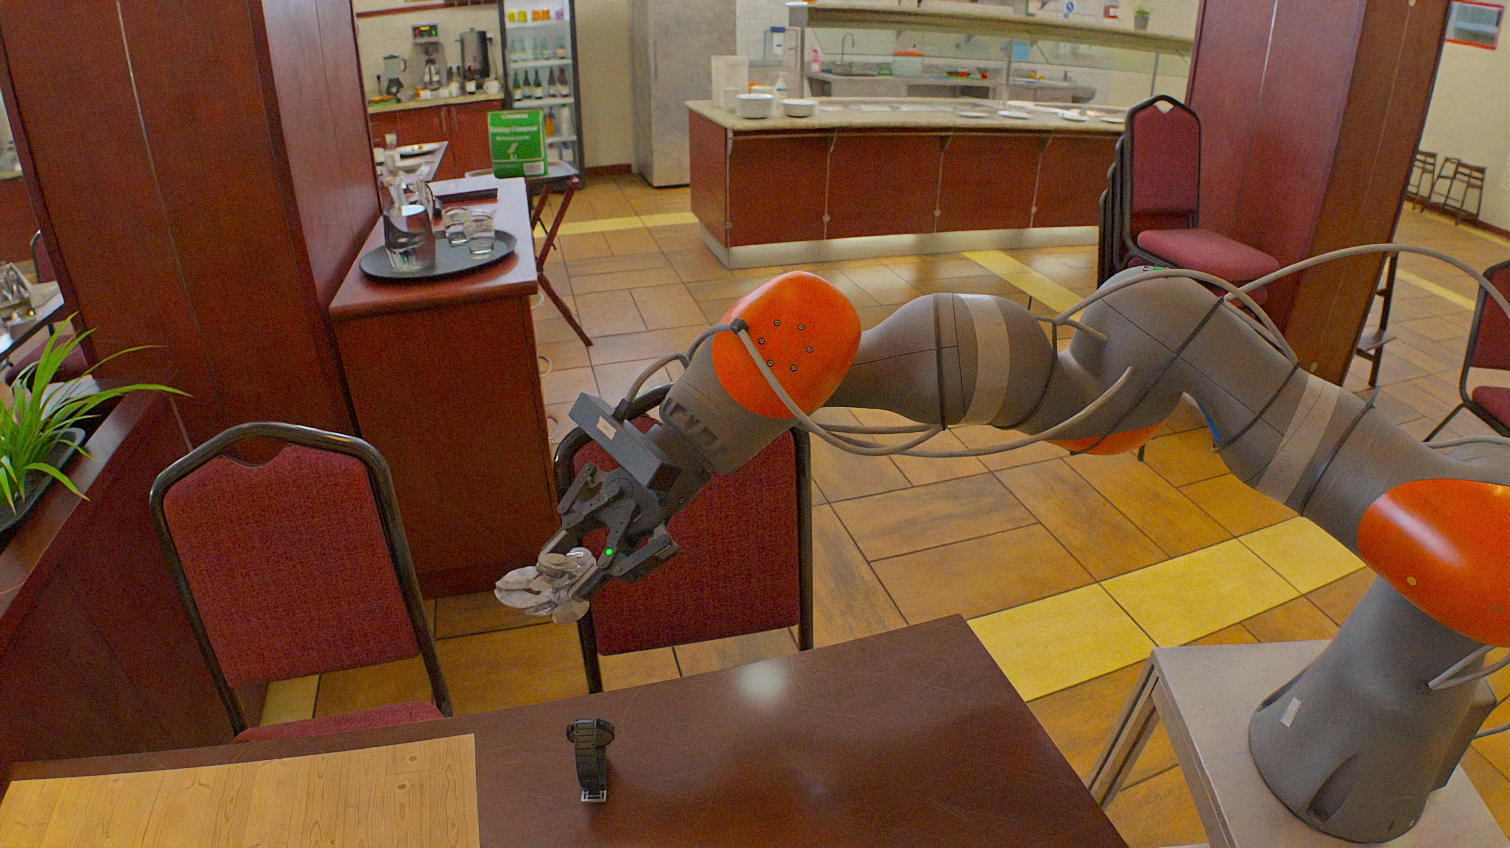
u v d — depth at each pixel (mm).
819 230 4329
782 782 747
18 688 776
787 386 683
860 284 4190
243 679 1087
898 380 745
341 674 1759
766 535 1193
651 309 3865
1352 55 1979
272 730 1077
